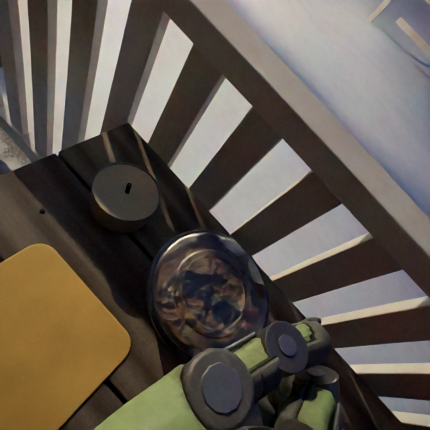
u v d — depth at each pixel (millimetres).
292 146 383
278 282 583
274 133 417
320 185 416
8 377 288
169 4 381
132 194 399
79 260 367
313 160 375
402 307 447
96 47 559
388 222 358
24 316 315
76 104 685
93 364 324
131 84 539
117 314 360
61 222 378
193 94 466
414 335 453
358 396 470
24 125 955
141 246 417
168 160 590
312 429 85
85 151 440
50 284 340
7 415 276
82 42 559
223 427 79
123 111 594
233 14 398
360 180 355
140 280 392
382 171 393
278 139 419
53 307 331
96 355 329
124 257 396
